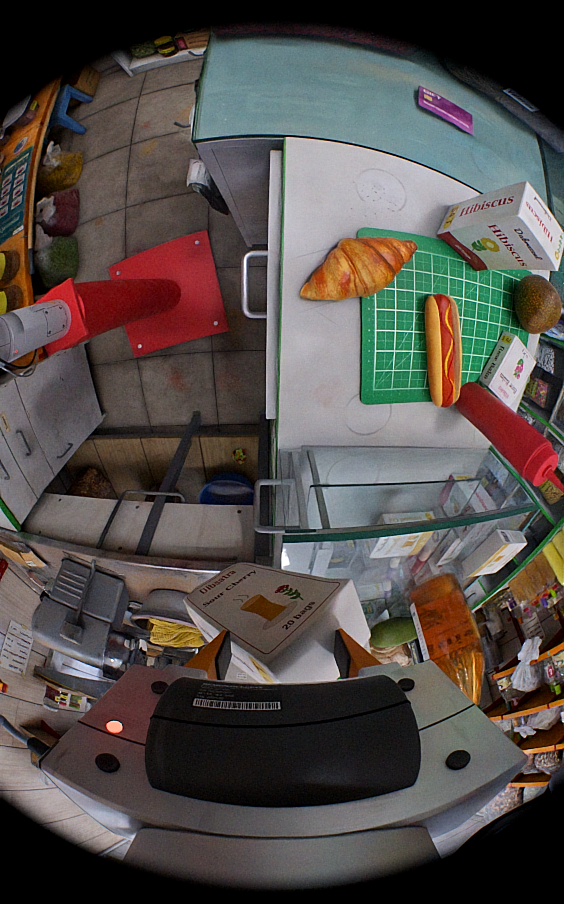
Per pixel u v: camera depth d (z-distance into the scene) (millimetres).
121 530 721
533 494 863
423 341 264
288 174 154
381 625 394
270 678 107
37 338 300
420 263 206
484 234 124
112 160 453
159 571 616
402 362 282
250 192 290
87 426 1092
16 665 504
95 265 805
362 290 211
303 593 152
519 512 240
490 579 1167
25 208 305
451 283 215
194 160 226
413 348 270
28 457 686
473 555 274
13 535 583
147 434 1193
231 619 148
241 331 1090
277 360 307
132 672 61
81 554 596
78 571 595
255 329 1087
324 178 156
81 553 596
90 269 811
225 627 141
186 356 1146
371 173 145
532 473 177
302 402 320
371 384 301
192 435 1177
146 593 722
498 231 105
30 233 394
